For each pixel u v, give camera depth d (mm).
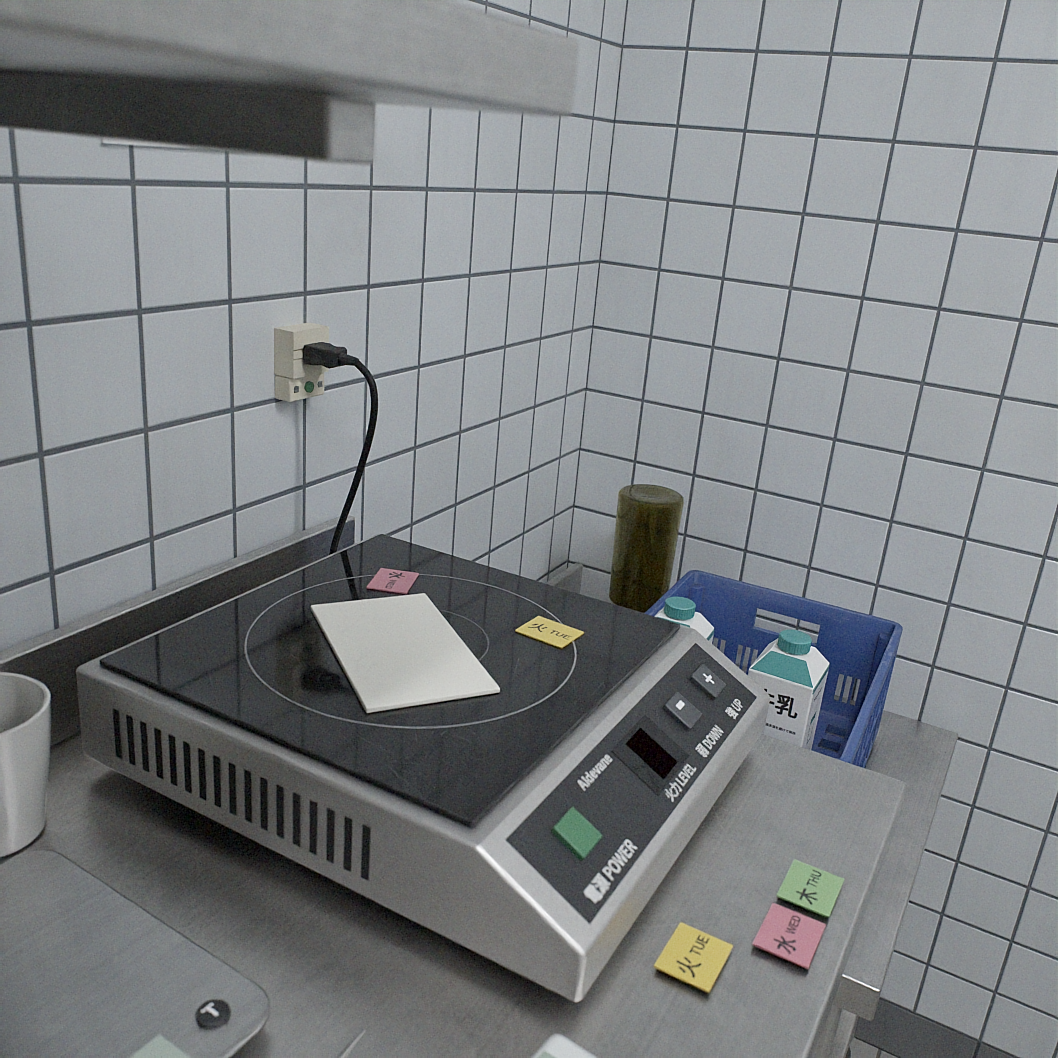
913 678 1436
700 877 703
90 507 801
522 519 1486
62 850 674
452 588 895
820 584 1466
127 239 771
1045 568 1310
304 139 386
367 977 594
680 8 1345
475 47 347
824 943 653
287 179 902
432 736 670
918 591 1399
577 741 688
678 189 1412
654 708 757
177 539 892
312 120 381
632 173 1439
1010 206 1219
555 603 884
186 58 250
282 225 911
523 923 573
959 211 1247
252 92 392
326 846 639
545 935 567
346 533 1052
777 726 1056
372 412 931
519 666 770
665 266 1452
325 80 296
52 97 446
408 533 1222
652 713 751
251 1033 531
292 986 583
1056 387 1247
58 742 788
